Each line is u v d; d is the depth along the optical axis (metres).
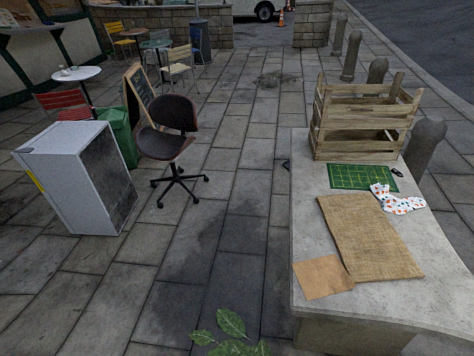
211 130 3.711
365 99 1.694
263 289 1.910
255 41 7.399
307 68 5.472
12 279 2.088
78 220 2.242
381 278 1.049
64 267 2.132
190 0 9.214
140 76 3.224
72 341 1.716
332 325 1.337
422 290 1.023
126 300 1.899
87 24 6.114
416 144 2.122
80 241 2.325
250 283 1.949
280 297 1.861
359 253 1.140
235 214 2.474
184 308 1.836
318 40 6.541
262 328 1.713
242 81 5.088
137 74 3.159
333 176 1.557
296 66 5.601
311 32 6.458
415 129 2.091
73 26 5.750
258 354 1.601
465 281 1.050
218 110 4.182
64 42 5.528
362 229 1.235
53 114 4.368
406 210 1.319
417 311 0.966
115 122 2.668
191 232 2.338
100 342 1.697
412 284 1.041
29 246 2.314
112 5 6.871
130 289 1.961
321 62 5.729
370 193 1.416
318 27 6.360
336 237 1.210
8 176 3.106
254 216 2.444
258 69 5.571
